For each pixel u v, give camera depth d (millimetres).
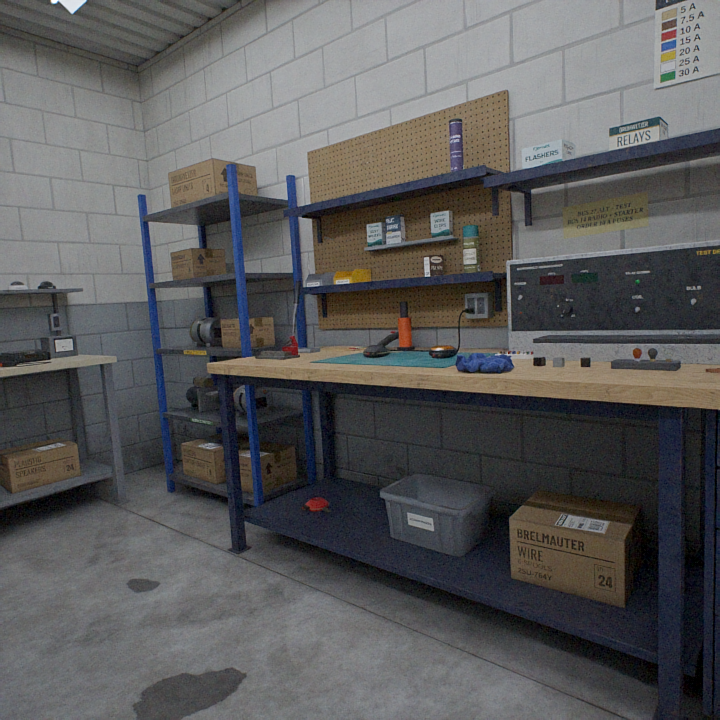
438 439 2611
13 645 1918
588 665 1643
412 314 2592
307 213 2765
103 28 3330
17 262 3319
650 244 1927
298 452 3276
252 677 1678
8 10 3076
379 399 2816
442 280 2265
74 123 3553
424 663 1695
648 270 1760
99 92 3672
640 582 1790
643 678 1575
